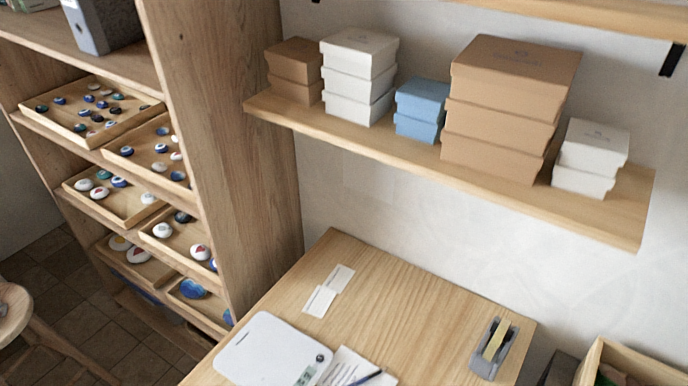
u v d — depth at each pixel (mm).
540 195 666
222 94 903
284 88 881
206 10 798
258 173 1098
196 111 861
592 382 846
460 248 1061
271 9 936
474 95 641
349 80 774
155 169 1122
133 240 1385
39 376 1787
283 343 991
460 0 540
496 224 960
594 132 644
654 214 758
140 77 865
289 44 873
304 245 1442
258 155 1073
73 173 1618
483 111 645
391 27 838
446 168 718
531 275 985
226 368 946
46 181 1545
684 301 817
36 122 1332
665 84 645
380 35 782
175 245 1360
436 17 779
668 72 626
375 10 837
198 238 1382
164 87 791
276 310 1078
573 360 1040
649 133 693
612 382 886
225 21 843
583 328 987
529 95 601
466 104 652
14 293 1391
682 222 740
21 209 2245
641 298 863
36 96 1422
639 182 689
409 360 978
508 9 516
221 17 832
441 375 951
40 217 2342
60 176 1581
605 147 615
